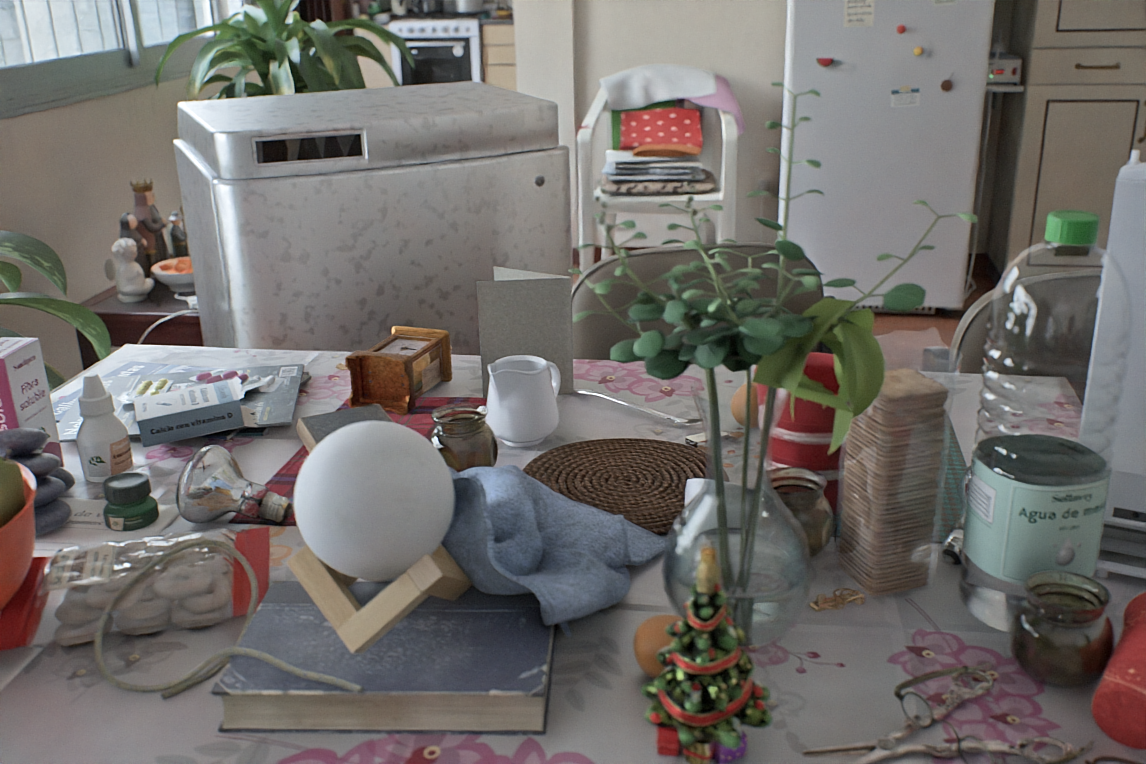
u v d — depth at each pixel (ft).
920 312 13.583
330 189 7.234
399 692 2.657
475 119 7.596
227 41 11.701
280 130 7.117
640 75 14.720
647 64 15.095
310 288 7.408
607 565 3.289
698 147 14.126
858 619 3.112
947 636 3.027
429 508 2.725
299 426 4.271
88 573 3.129
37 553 3.554
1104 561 3.284
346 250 7.401
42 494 3.615
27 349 3.932
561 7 14.901
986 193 14.984
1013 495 2.888
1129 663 2.611
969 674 2.851
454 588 2.925
